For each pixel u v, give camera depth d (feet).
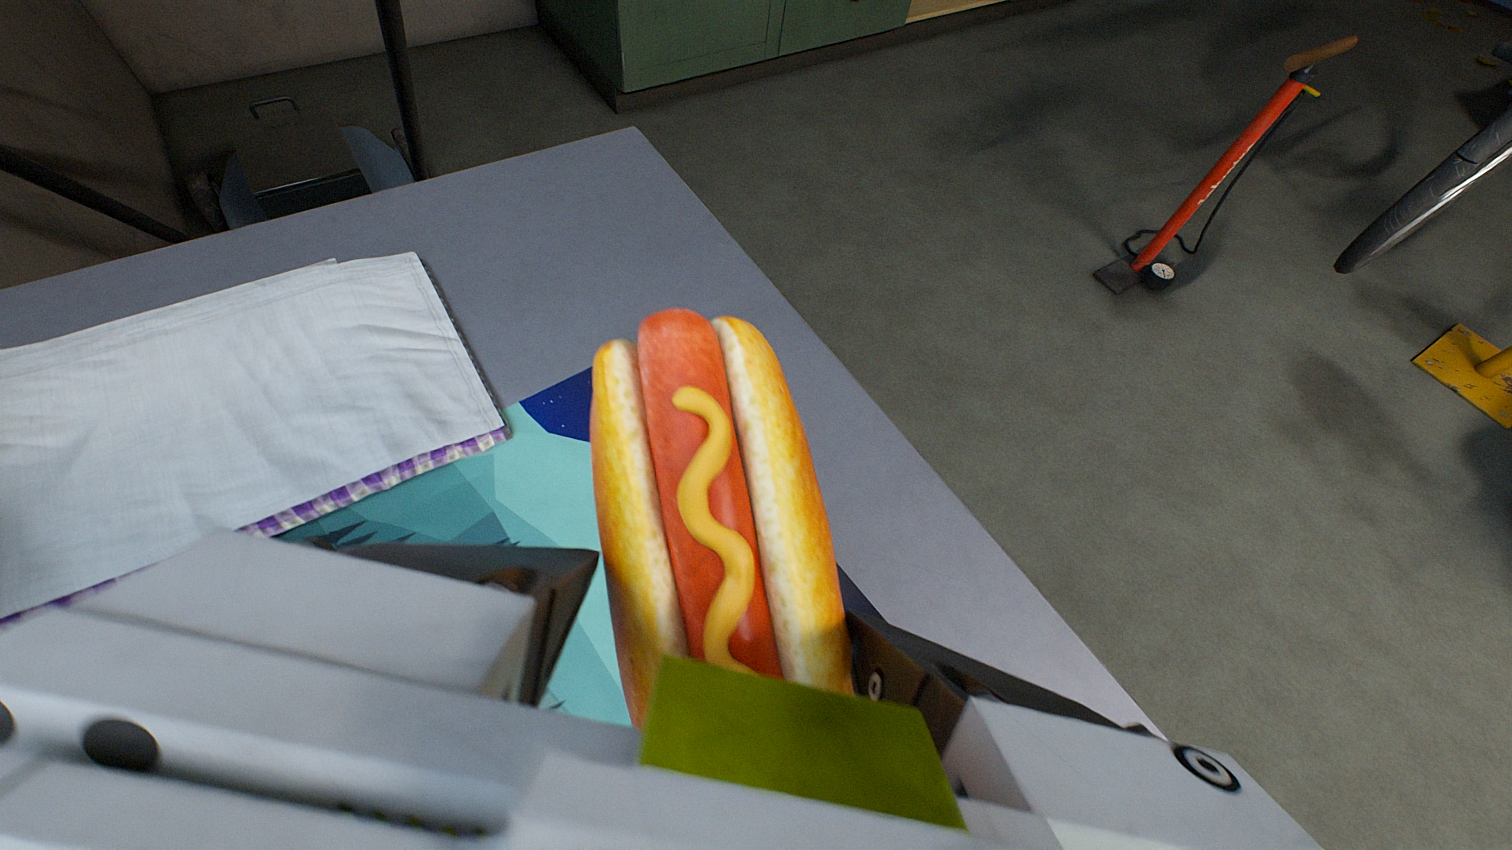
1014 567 0.981
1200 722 3.591
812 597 0.429
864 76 7.127
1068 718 0.308
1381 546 4.361
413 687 0.200
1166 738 0.865
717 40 5.986
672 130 6.204
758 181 5.897
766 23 6.135
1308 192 6.717
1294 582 4.141
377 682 0.198
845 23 6.657
